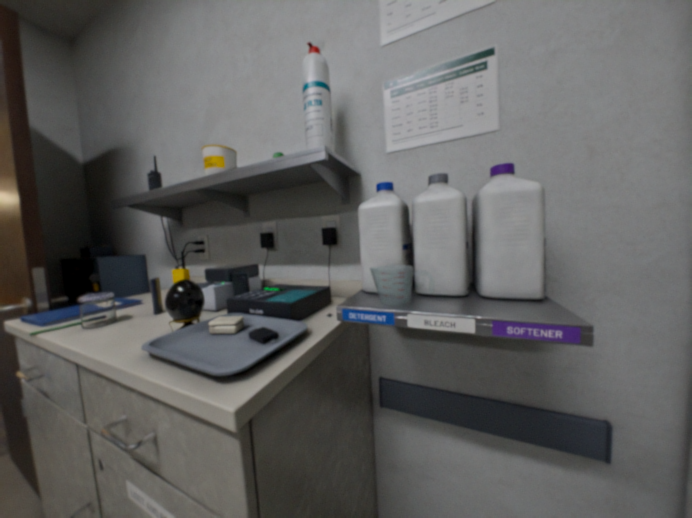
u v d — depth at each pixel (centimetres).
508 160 57.2
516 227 43.2
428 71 62.8
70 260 124.0
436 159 64.0
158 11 108.8
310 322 55.5
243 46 89.0
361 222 56.3
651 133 46.7
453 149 62.1
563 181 53.2
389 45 66.7
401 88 66.0
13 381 102.5
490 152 58.7
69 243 147.1
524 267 43.1
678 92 44.7
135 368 38.0
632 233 49.1
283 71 82.3
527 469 60.6
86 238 154.4
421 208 50.0
